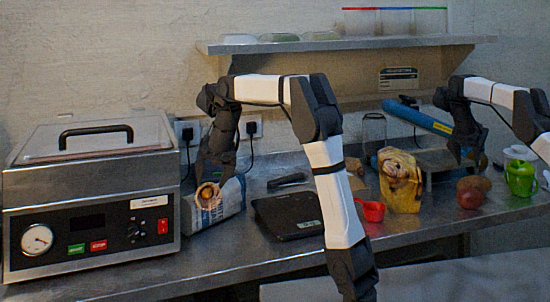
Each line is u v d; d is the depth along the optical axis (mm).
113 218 1059
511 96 1235
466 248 1948
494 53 2107
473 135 1426
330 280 1038
